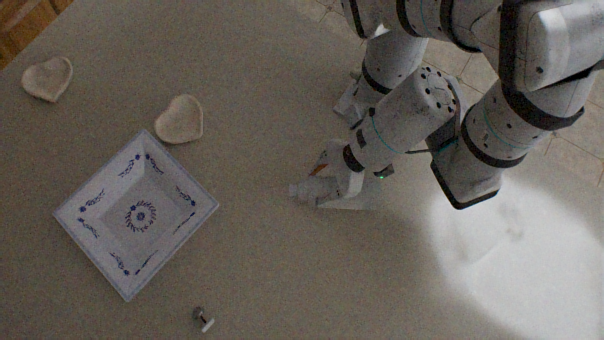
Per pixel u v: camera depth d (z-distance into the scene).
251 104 1.286
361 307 1.078
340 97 1.296
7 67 1.330
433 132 0.949
